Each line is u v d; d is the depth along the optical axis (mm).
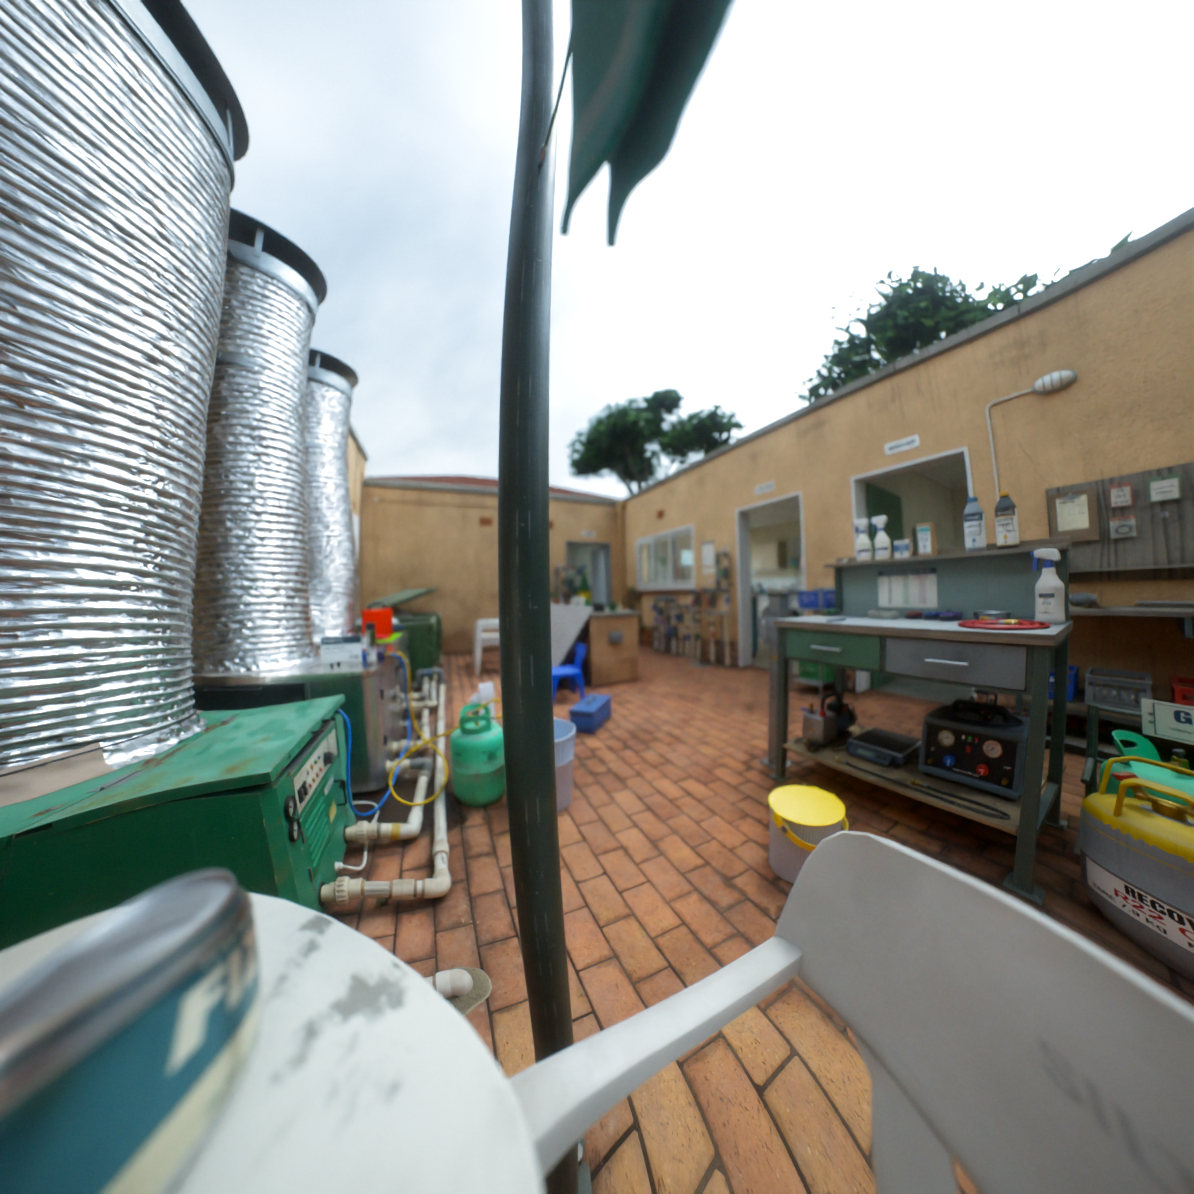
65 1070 111
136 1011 118
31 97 765
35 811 564
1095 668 1603
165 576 886
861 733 1668
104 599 731
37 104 769
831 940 296
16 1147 109
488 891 1062
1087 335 1651
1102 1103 171
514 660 379
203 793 626
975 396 2205
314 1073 154
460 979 692
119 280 799
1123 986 168
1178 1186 161
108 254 790
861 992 255
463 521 6302
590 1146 461
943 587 1525
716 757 2068
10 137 732
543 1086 208
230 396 1476
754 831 1359
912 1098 215
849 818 1363
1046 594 1036
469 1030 176
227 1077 141
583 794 1711
